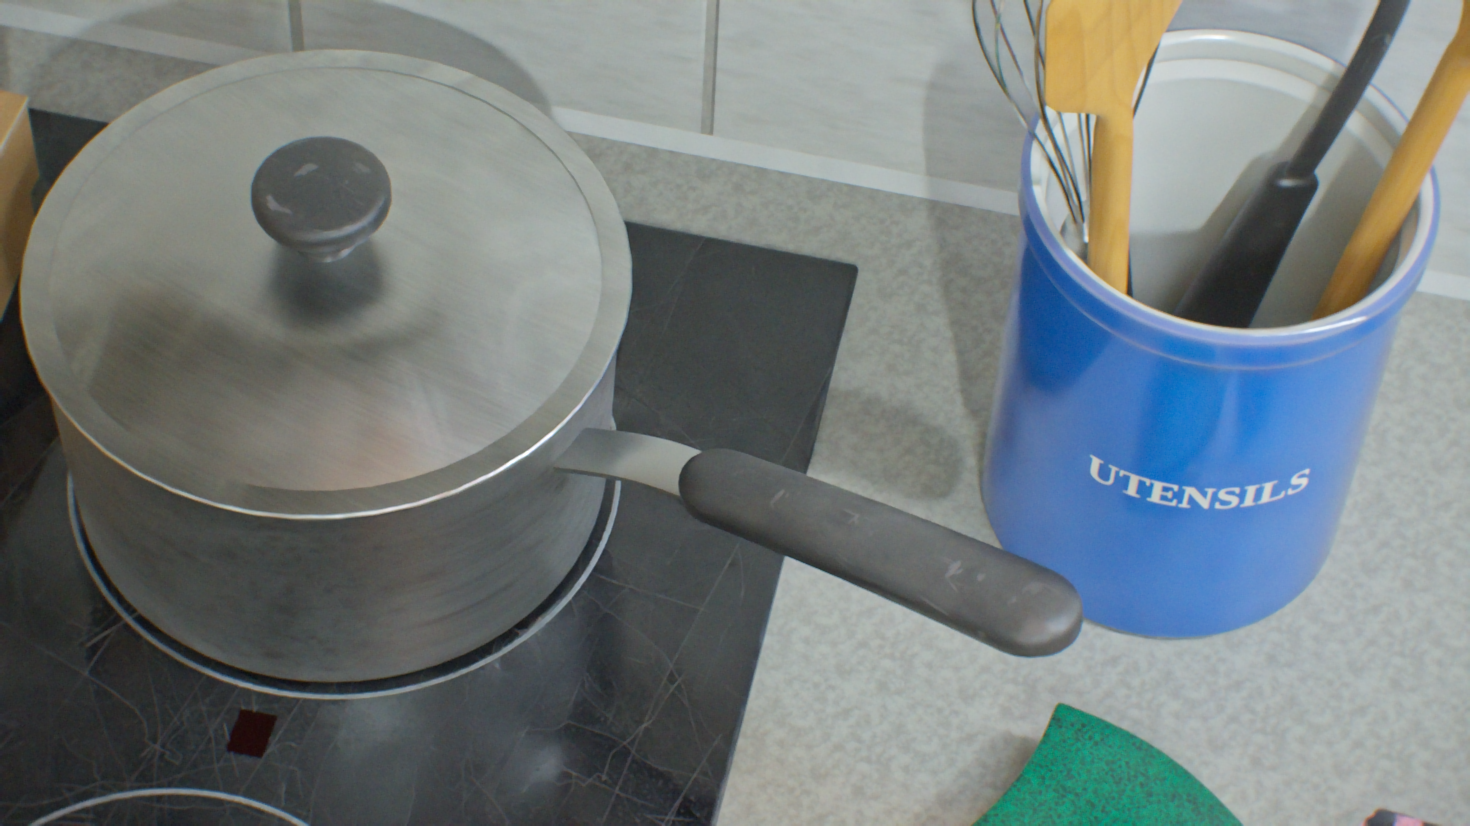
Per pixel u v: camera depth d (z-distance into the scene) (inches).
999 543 46.30
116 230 43.05
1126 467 42.83
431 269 42.46
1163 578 44.34
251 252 42.49
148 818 43.12
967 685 44.95
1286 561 44.66
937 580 39.83
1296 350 40.55
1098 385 42.02
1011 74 47.80
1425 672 45.30
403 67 45.16
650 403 47.19
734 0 47.85
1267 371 40.98
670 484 41.61
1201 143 44.52
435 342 41.93
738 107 49.50
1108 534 43.98
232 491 41.08
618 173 49.92
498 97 44.91
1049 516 44.52
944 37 47.53
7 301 47.77
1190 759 44.40
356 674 44.08
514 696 44.34
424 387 41.69
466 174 43.53
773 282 48.52
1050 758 43.07
